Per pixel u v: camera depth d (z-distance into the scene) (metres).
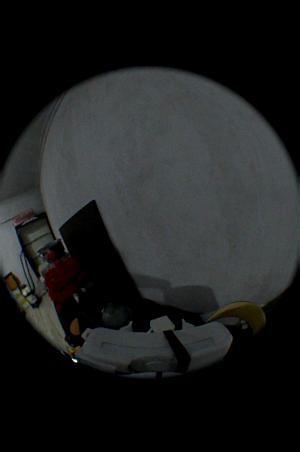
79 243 0.745
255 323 0.088
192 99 0.127
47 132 0.647
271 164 0.102
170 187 0.257
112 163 0.320
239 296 0.241
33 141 0.606
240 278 0.227
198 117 0.149
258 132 0.087
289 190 0.086
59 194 0.746
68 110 0.336
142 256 0.410
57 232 1.482
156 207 0.300
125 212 0.369
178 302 0.419
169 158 0.229
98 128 0.290
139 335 0.101
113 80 0.150
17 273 1.046
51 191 0.935
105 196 0.396
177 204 0.265
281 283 0.125
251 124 0.088
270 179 0.117
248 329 0.232
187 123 0.169
